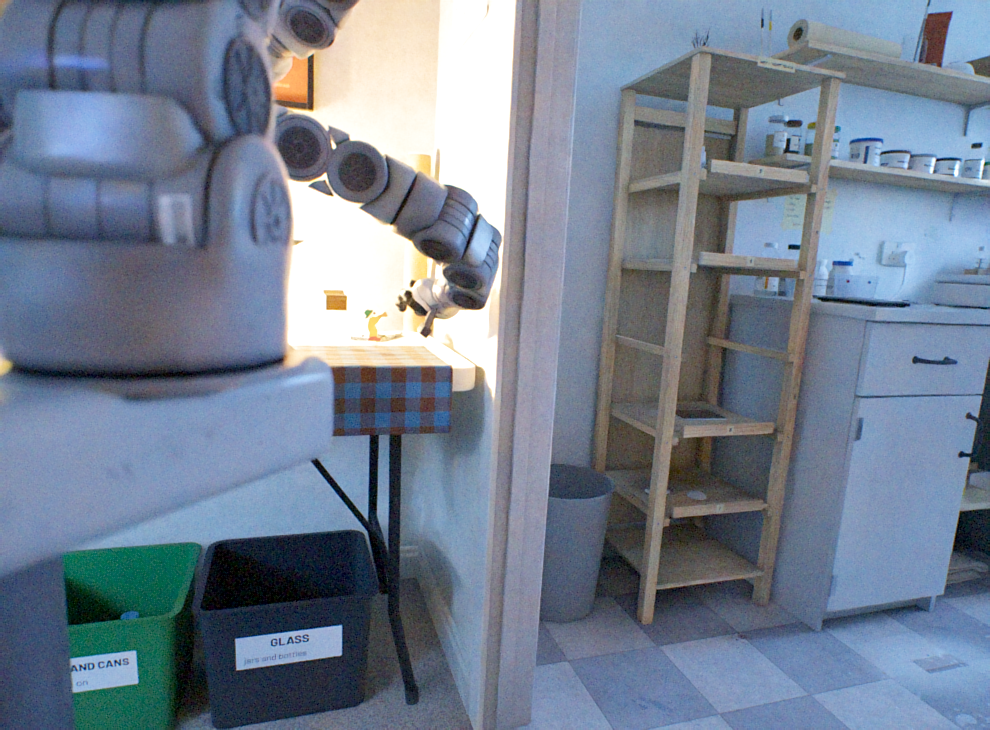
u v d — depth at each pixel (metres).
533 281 1.084
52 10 0.327
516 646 1.228
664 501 1.606
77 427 0.289
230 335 0.349
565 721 1.290
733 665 1.505
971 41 2.129
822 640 1.629
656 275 1.893
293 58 1.496
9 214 0.335
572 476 1.828
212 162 0.337
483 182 1.215
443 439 1.559
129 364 0.321
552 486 1.839
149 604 1.392
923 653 1.595
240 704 1.210
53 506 0.282
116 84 0.325
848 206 2.100
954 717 1.364
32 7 0.328
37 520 0.277
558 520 1.575
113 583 1.363
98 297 0.312
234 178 0.334
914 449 1.628
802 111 1.975
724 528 2.035
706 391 2.011
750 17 1.858
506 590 1.183
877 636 1.661
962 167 2.223
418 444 1.790
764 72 1.518
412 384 1.129
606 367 1.866
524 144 1.046
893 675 1.498
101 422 0.299
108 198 0.331
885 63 1.805
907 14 2.028
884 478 1.614
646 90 1.732
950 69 1.968
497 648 1.215
